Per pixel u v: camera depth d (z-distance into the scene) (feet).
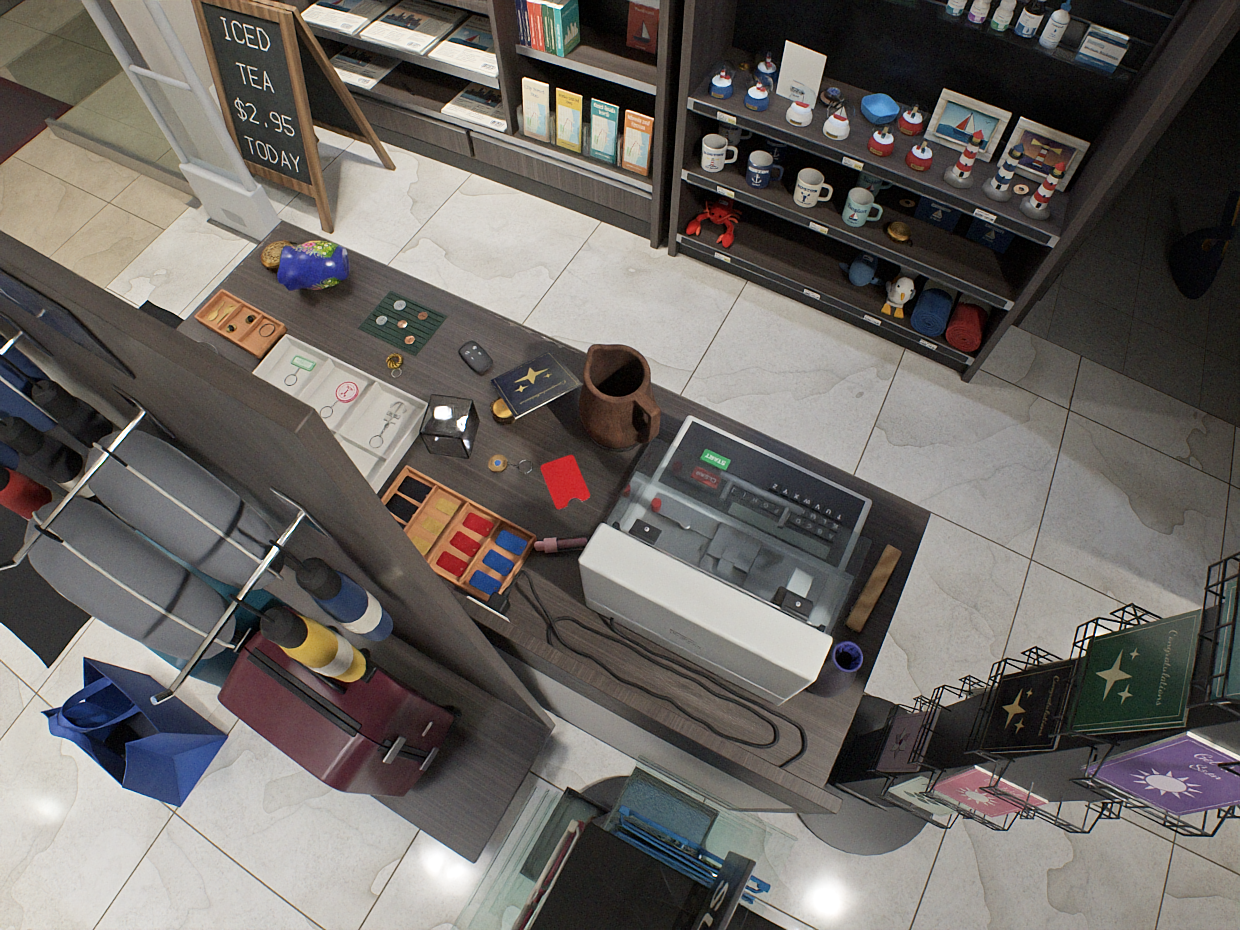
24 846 5.663
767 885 1.822
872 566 3.854
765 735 3.452
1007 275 6.860
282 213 9.260
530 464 4.168
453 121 8.643
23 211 9.491
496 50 7.401
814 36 6.620
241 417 1.437
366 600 2.693
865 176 7.129
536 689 4.832
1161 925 5.304
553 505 4.047
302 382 4.433
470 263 8.749
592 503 4.051
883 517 3.988
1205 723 1.952
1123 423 7.619
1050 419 7.651
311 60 7.745
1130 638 2.489
